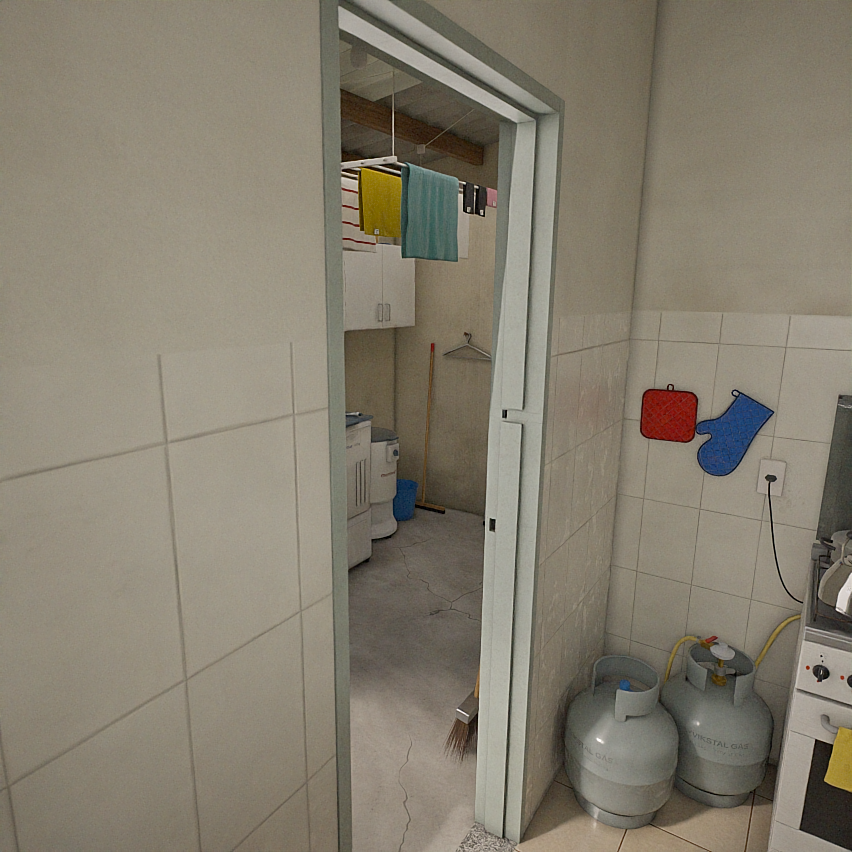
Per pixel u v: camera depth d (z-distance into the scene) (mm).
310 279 849
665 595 2374
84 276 593
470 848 1912
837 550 1818
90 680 652
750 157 1972
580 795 2068
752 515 2156
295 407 857
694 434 2193
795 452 2050
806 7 1829
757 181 1973
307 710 966
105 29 580
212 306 721
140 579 687
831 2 1796
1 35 512
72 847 660
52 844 640
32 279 555
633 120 1970
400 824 1995
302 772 975
